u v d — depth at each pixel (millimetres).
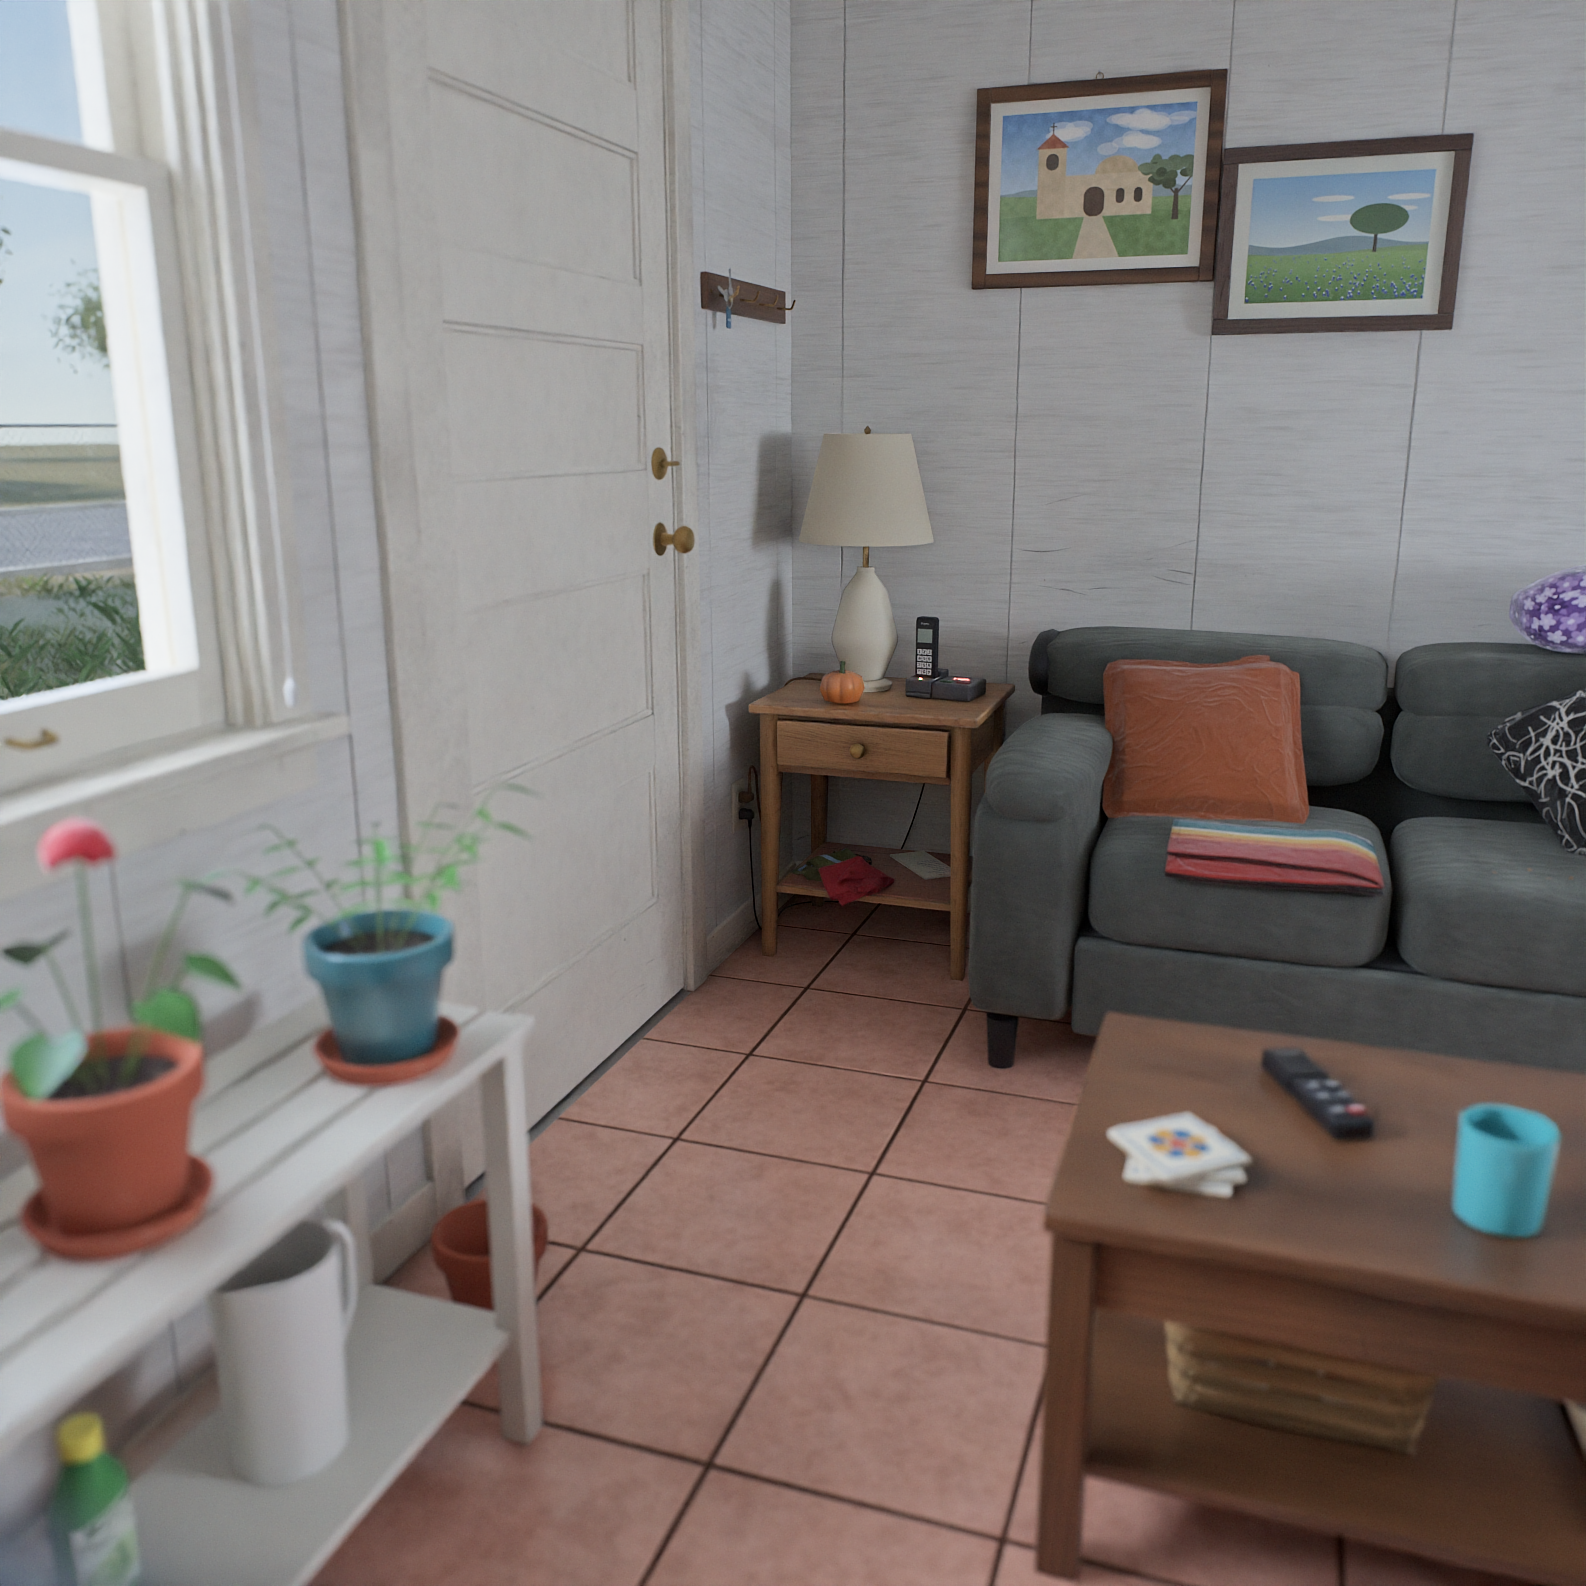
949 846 3403
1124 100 2882
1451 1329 1260
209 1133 1302
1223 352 2938
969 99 2985
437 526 1950
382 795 1876
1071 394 3059
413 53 1813
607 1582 1442
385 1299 1663
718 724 3000
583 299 2294
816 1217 2105
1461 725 2676
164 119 1469
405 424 1829
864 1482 1578
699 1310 1885
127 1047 1191
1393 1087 1580
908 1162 2262
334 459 1726
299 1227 1427
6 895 1304
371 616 1821
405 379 1822
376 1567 1462
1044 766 2470
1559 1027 2230
